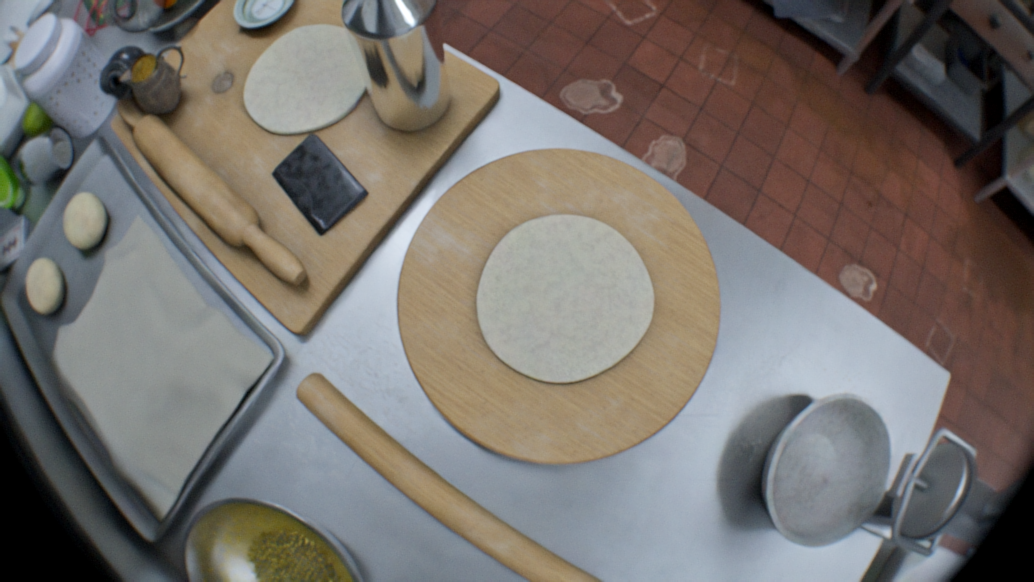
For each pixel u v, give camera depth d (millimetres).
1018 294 1430
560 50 1761
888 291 1444
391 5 402
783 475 441
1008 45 1120
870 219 1552
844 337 506
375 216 522
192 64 596
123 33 652
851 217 1552
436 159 551
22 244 474
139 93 498
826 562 392
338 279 493
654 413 443
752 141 1651
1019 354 1321
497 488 439
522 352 456
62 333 426
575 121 604
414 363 455
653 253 507
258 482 419
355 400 467
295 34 606
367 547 402
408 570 395
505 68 1720
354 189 519
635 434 435
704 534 418
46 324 452
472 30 1783
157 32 651
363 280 518
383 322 501
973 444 1187
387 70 452
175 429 412
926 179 1633
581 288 481
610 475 447
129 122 521
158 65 502
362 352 487
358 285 515
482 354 461
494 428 434
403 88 480
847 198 1581
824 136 1678
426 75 481
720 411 474
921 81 1597
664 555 409
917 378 482
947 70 1607
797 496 430
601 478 446
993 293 1435
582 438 432
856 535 403
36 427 337
